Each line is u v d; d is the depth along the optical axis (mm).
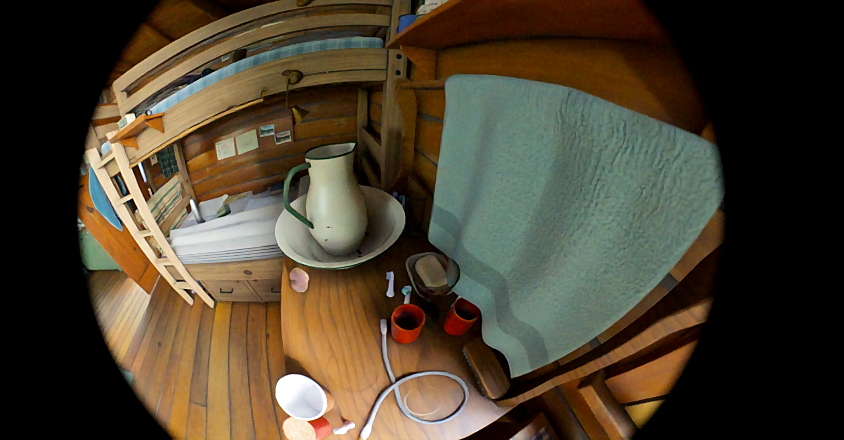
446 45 325
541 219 165
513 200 194
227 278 769
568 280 120
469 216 261
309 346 274
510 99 154
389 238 436
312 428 94
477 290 276
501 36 186
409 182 658
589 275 101
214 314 733
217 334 616
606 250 85
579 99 83
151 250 366
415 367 263
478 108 221
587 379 79
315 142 1421
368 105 1394
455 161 293
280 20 619
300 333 294
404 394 213
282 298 355
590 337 76
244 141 1126
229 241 791
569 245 116
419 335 324
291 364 227
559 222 132
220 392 287
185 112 274
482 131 226
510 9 92
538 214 170
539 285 149
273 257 860
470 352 260
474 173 261
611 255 80
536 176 163
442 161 310
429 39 297
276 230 412
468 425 141
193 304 685
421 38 295
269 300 987
